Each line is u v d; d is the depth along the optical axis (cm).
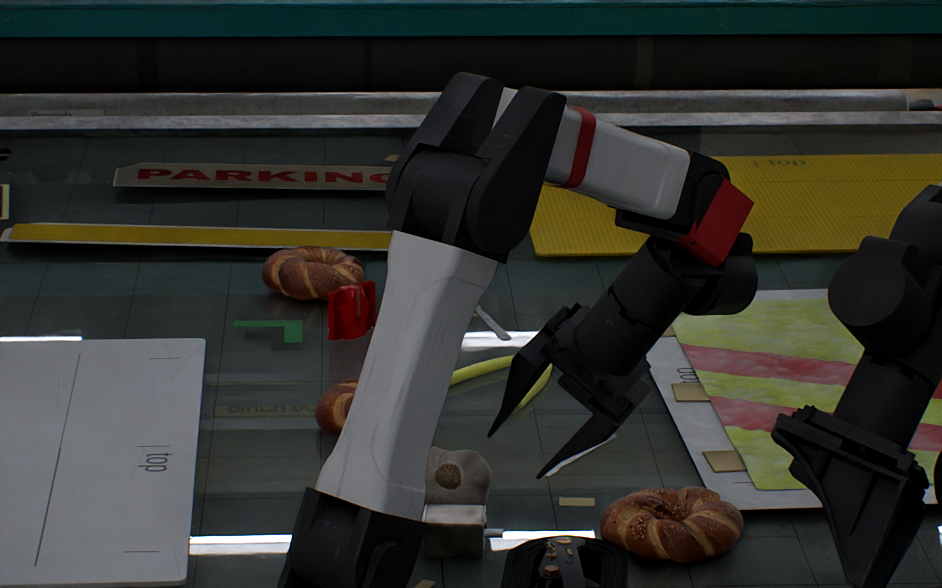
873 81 355.4
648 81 353.6
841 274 194.6
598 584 226.8
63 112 374.3
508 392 224.0
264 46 348.7
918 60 353.5
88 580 223.0
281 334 286.3
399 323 199.0
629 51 351.2
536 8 347.7
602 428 221.9
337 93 379.1
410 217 200.9
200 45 348.2
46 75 348.5
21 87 350.0
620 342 221.6
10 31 345.1
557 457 224.3
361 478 198.2
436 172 199.8
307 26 346.9
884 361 198.7
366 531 196.5
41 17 344.8
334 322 280.1
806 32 350.5
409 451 199.5
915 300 193.3
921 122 367.6
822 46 352.4
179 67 348.8
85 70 348.3
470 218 197.0
